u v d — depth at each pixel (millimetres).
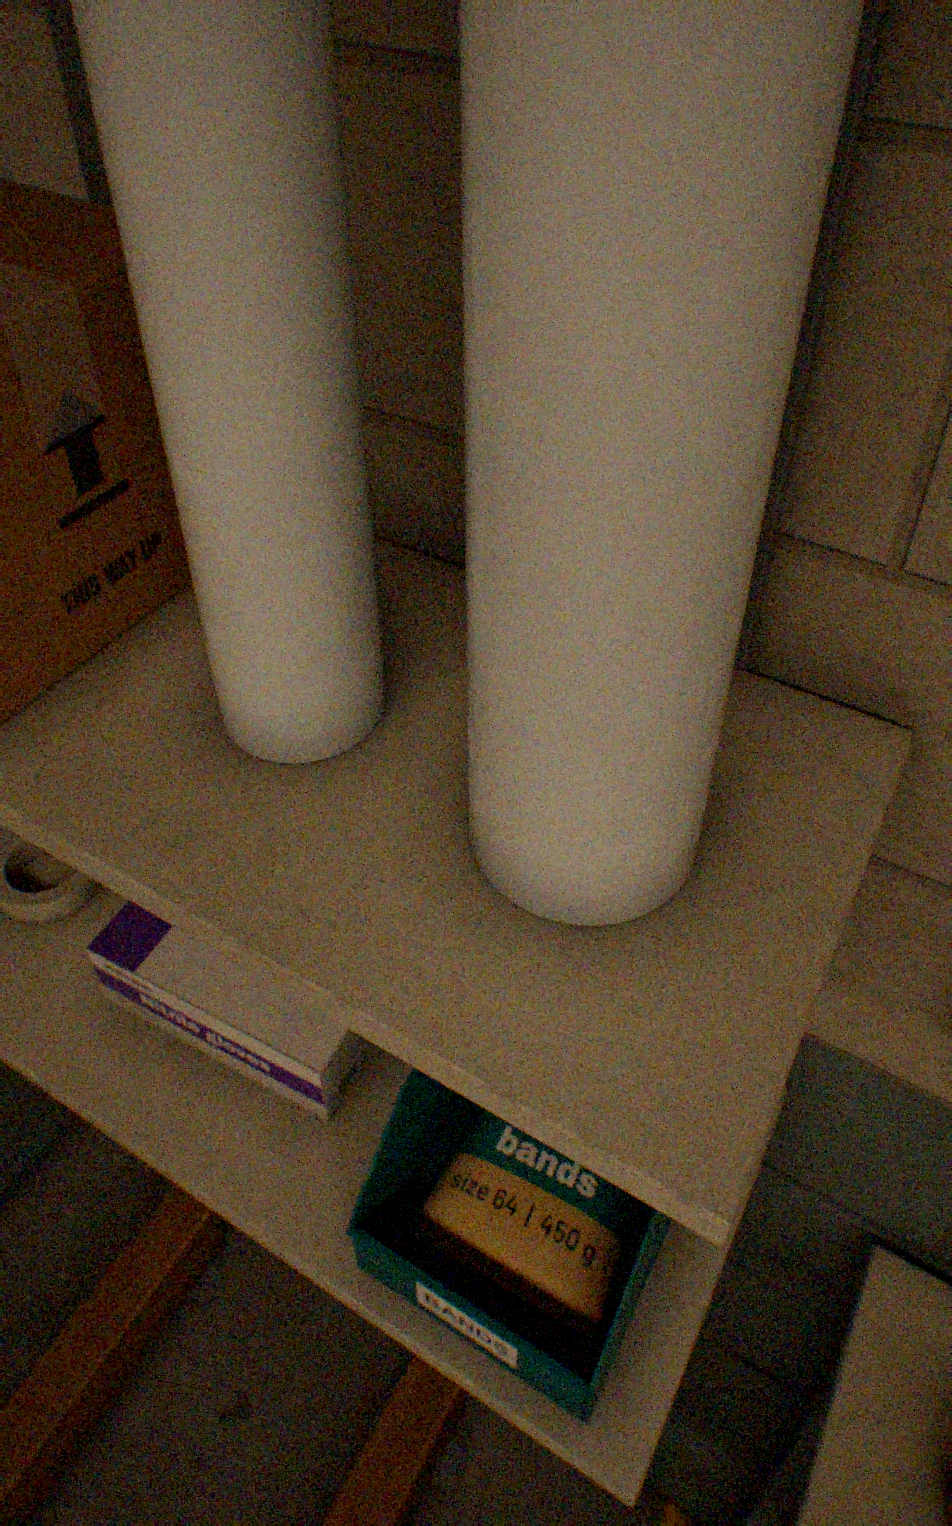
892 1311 883
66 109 703
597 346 329
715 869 537
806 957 499
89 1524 1621
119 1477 1664
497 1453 1686
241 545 500
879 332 511
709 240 307
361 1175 810
